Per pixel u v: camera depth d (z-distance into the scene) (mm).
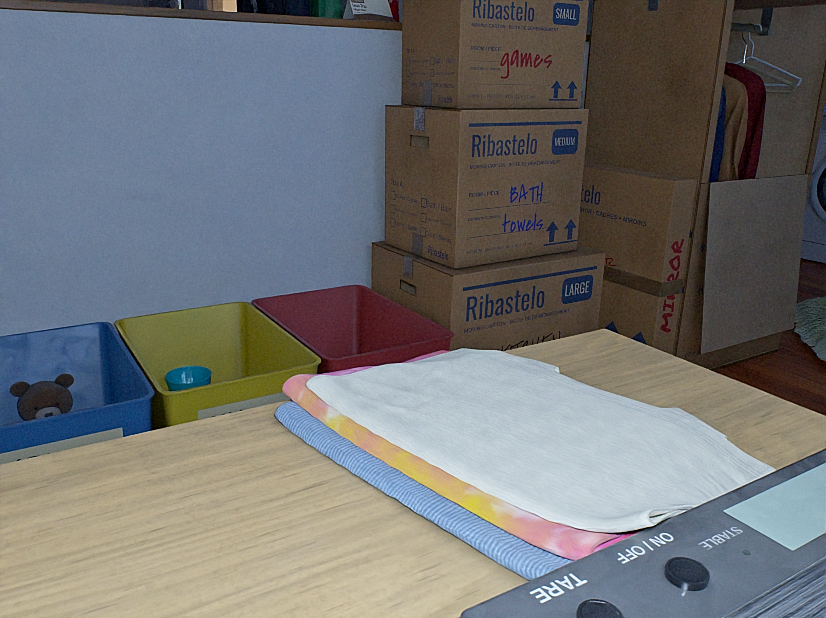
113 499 362
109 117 1748
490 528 331
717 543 287
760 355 2596
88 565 313
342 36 2004
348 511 356
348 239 2194
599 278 2142
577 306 2124
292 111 1988
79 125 1718
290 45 1934
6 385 1751
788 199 2388
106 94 1730
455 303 1875
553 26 1884
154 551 323
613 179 2228
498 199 1915
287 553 324
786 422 458
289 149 2014
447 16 1798
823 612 228
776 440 435
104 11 1668
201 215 1935
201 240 1954
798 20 2399
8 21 1584
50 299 1792
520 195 1955
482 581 308
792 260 2465
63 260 1783
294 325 2129
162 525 342
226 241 1992
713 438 408
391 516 353
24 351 1756
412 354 1747
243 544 329
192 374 1923
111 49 1708
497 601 253
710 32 2043
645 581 265
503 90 1865
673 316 2206
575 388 459
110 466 392
